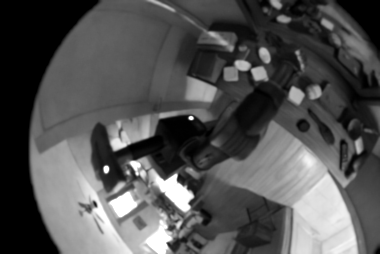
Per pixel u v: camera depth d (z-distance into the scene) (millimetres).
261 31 328
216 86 596
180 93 960
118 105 505
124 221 2674
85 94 238
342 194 545
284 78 175
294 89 372
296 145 1182
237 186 1853
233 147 212
